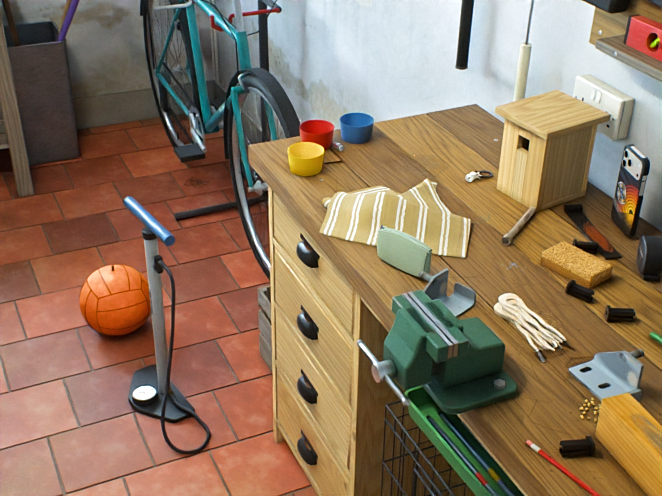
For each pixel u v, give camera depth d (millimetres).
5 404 2804
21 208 3743
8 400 2818
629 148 1865
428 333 1428
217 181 3956
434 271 1798
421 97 2737
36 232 3597
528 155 1959
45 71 3863
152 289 2632
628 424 1354
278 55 3708
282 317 2388
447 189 2068
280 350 2460
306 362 2290
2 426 2728
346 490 2217
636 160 1843
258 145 2234
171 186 3913
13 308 3195
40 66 3846
